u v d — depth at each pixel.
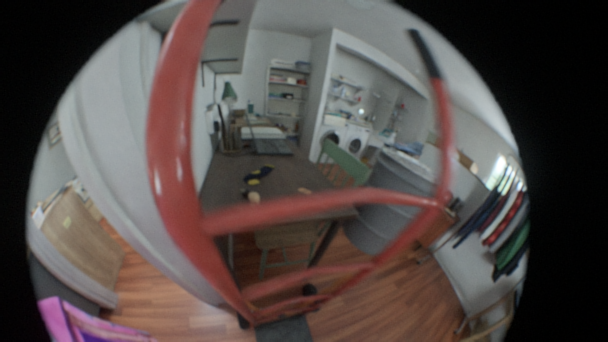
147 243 0.310
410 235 0.191
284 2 0.469
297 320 0.849
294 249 1.242
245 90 2.010
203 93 0.504
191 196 0.066
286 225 0.444
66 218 0.372
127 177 0.186
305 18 0.782
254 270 1.073
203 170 0.561
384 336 0.766
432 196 0.147
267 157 0.771
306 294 0.884
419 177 0.666
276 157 0.782
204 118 0.562
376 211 1.012
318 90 1.784
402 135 2.815
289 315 0.872
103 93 0.071
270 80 1.793
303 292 0.925
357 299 0.966
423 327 0.766
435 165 1.150
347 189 0.116
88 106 0.066
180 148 0.053
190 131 0.056
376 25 0.501
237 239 1.258
